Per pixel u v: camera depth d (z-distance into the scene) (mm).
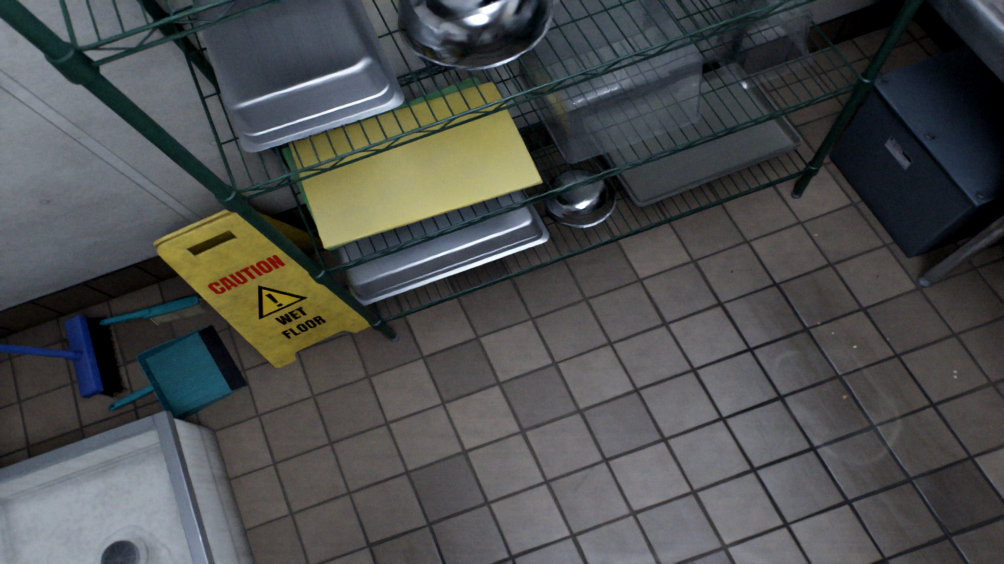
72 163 1647
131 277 2180
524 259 2159
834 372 1939
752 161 1929
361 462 1992
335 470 1992
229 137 1746
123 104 897
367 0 1492
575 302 2094
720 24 1174
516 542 1871
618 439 1938
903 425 1871
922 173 1789
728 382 1961
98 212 1846
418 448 1989
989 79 1751
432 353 2086
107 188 1770
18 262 1929
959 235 1954
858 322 1982
